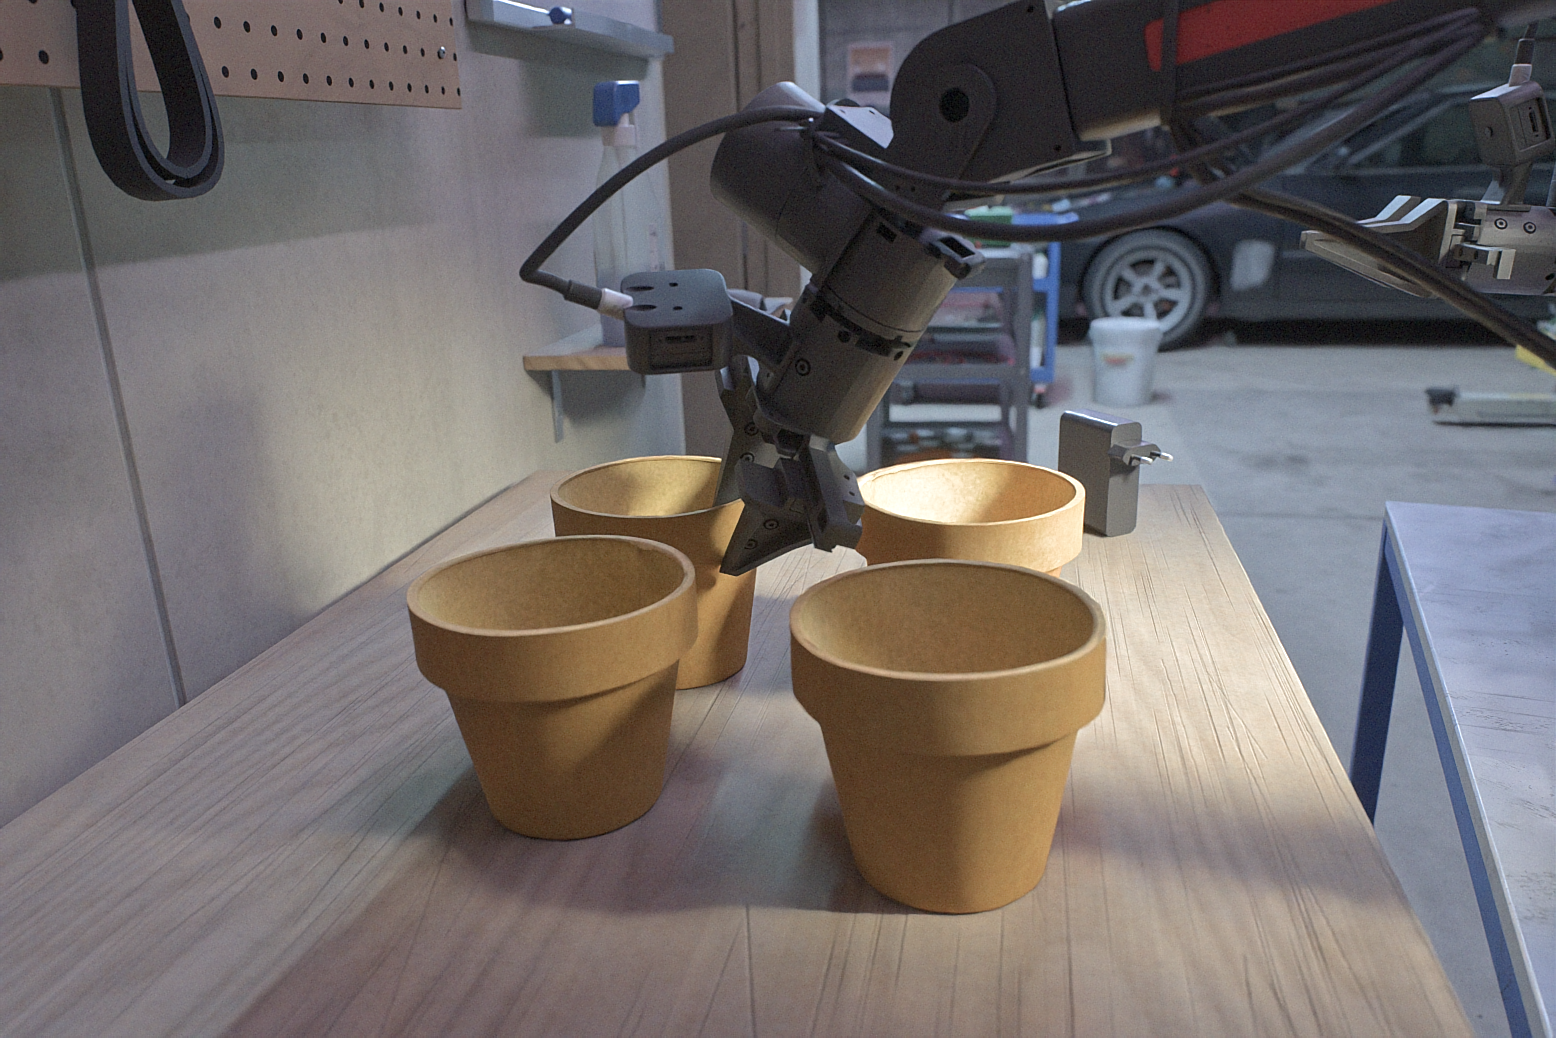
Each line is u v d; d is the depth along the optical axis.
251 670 0.669
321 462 0.816
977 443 4.215
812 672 0.413
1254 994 0.386
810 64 2.578
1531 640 0.759
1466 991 1.625
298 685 0.647
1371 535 3.508
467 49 1.006
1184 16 0.400
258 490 0.748
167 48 0.539
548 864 0.474
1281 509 3.785
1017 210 6.976
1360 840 0.468
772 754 0.555
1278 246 6.267
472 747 0.482
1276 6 0.386
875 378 0.516
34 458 0.574
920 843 0.419
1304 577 3.194
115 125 0.502
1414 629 0.839
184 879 0.471
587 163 1.292
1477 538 0.954
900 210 0.427
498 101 1.069
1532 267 0.721
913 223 0.487
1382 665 1.082
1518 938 0.480
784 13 2.382
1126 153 10.570
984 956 0.410
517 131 1.112
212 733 0.594
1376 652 1.080
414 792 0.532
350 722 0.602
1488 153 0.737
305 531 0.800
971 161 0.447
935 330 4.338
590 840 0.490
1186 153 0.370
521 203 1.126
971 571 0.489
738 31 2.413
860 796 0.427
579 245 1.277
